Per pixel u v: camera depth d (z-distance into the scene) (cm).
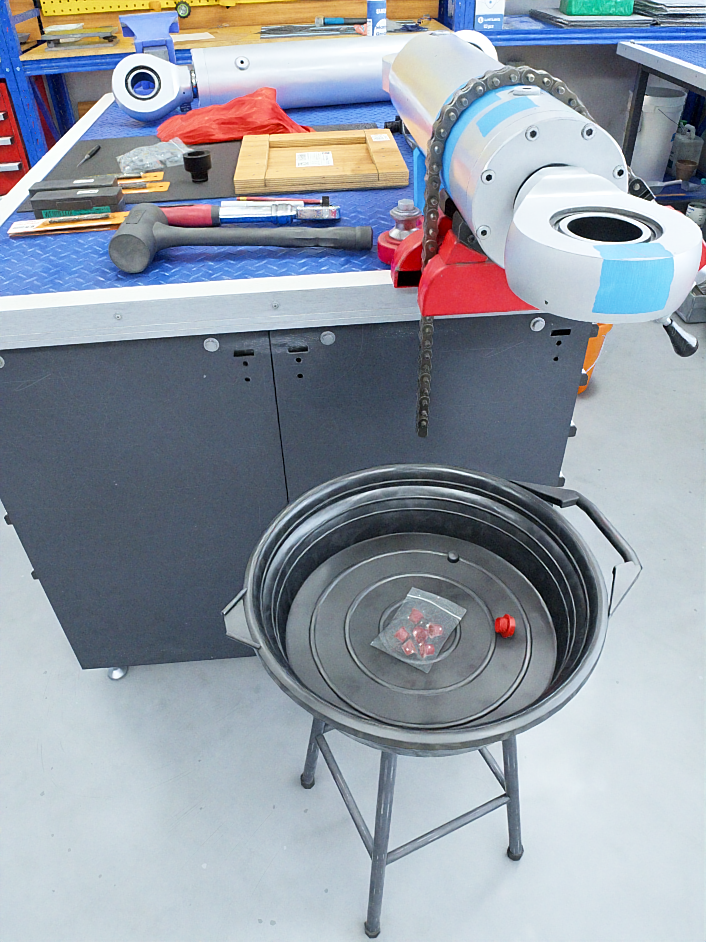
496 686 81.7
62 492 111.9
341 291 91.7
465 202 68.4
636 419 218.5
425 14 328.7
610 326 213.0
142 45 179.9
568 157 63.4
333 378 102.4
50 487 111.1
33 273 99.0
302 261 98.8
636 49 275.7
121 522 117.2
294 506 91.9
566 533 86.9
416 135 93.4
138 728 140.2
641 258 48.9
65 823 125.2
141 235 94.2
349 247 100.0
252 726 140.1
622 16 299.0
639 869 116.3
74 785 130.9
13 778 132.1
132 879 117.5
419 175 99.3
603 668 148.1
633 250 49.9
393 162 126.0
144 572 125.5
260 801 128.0
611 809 124.6
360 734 67.0
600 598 78.2
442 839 121.7
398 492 98.7
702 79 232.5
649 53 265.9
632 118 295.7
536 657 84.7
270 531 88.3
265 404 104.4
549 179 60.1
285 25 321.1
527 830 122.3
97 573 124.7
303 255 100.6
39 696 146.4
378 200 118.6
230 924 111.8
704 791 126.3
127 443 106.8
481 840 121.3
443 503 98.7
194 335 96.0
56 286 95.1
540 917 111.2
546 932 109.4
